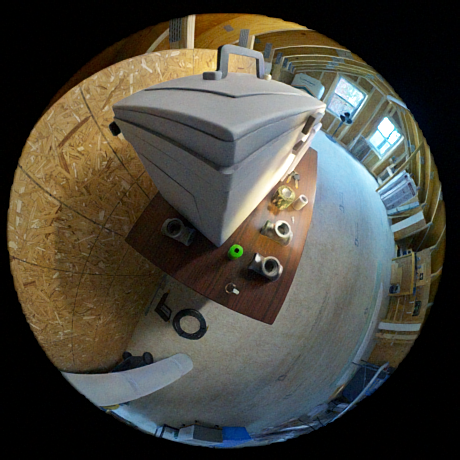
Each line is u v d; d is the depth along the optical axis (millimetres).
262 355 847
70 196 163
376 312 914
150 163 169
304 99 103
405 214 1119
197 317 916
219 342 884
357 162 2113
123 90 121
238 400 589
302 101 93
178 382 658
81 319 235
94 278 326
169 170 121
